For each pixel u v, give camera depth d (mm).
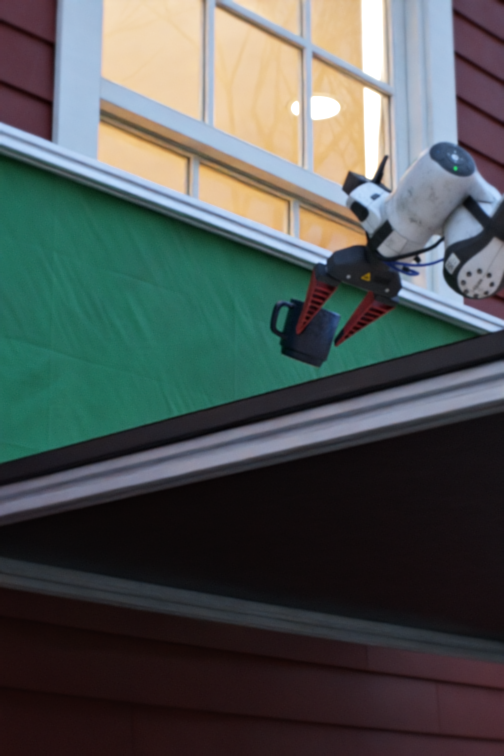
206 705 3015
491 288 2523
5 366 2528
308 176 3554
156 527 2206
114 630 2880
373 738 3358
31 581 2433
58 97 2969
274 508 2097
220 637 3072
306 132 3583
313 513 2125
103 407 2659
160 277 2796
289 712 3176
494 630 3098
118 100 3163
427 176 2522
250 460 1713
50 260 2626
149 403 2729
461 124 3959
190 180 3352
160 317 2781
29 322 2574
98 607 2866
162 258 2807
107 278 2711
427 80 3867
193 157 3361
